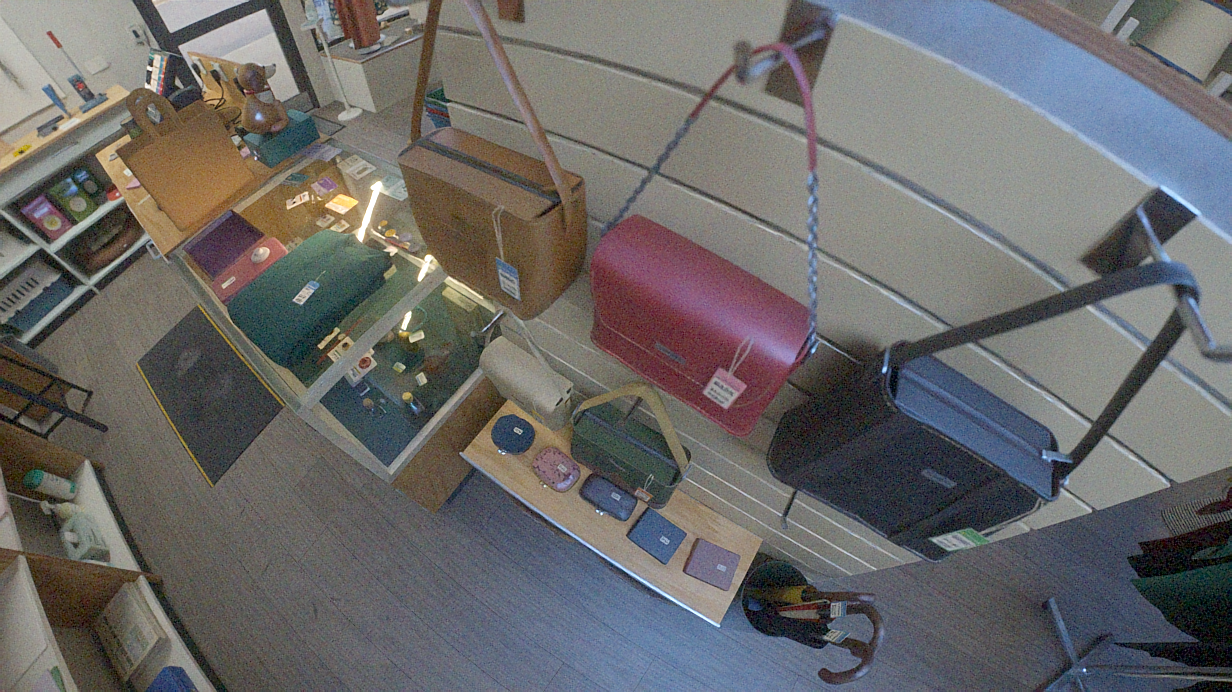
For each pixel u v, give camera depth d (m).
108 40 1.458
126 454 1.361
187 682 0.892
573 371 0.884
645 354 0.484
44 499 1.085
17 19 1.063
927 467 0.330
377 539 1.361
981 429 0.301
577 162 0.461
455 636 1.225
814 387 0.514
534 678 1.181
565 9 0.321
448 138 0.476
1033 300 0.273
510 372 0.843
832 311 0.416
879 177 0.293
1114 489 0.320
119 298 1.813
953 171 0.253
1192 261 0.174
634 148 0.406
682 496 1.045
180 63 0.998
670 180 0.422
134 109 0.682
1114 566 1.398
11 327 1.532
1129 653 1.178
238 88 1.114
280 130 0.982
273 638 1.122
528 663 1.205
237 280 0.754
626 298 0.418
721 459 0.802
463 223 0.469
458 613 1.266
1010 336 0.307
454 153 0.456
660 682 1.201
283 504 1.375
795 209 0.359
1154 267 0.158
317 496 1.411
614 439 0.773
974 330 0.259
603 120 0.399
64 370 1.525
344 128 2.782
